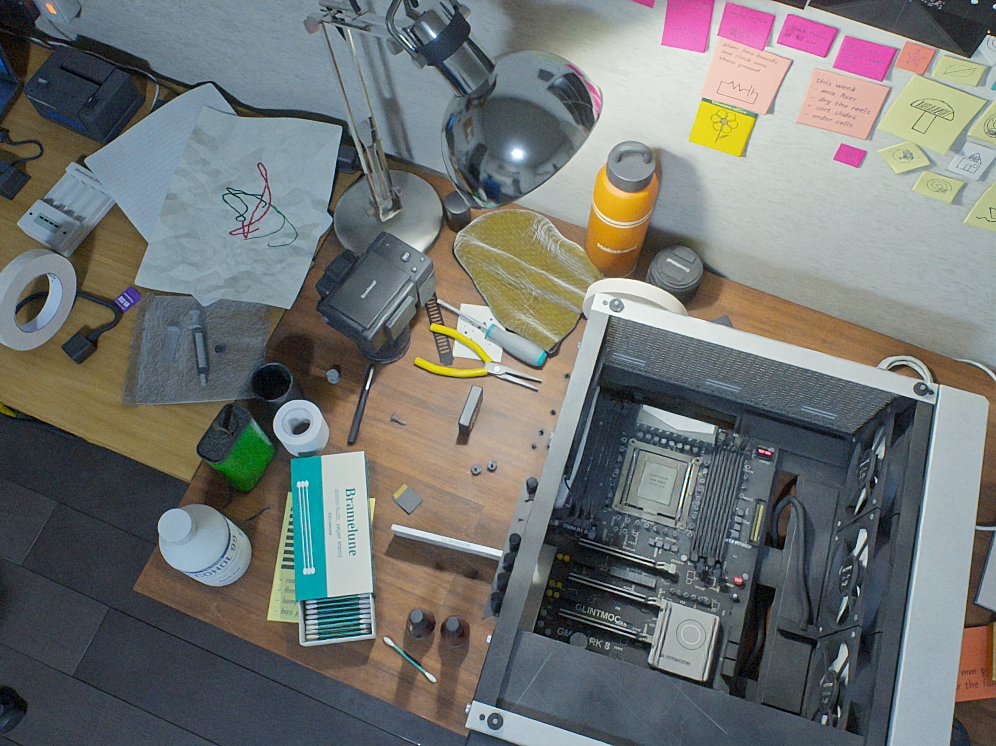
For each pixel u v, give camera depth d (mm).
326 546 1036
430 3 708
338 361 1158
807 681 993
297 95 1252
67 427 1126
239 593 1049
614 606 1010
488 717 805
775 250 1137
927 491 888
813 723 818
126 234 1228
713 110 956
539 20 942
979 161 875
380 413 1132
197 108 1270
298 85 1228
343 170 1261
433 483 1099
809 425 1103
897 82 832
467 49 723
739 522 1042
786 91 895
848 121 895
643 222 1053
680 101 967
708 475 1059
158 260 1203
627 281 1062
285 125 1241
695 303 1191
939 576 857
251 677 1727
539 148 726
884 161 927
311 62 1169
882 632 883
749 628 1038
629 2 873
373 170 1149
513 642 834
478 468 1100
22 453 1889
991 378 1154
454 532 1077
